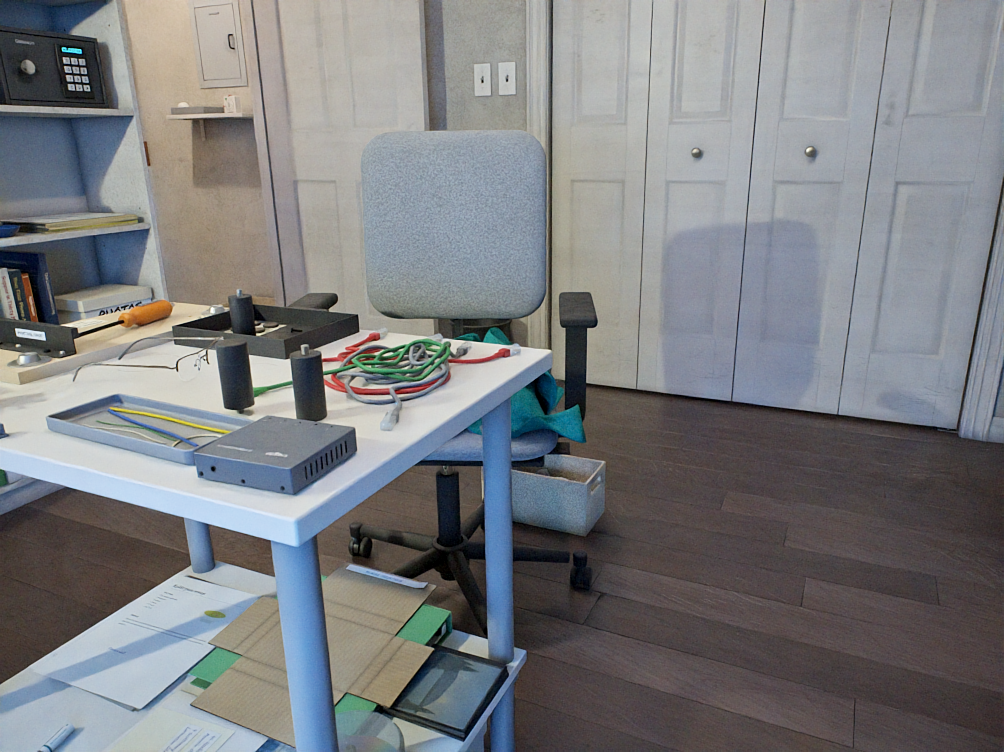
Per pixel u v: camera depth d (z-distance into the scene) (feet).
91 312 7.530
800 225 8.466
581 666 4.766
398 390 2.800
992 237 7.838
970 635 5.012
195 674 3.585
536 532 6.398
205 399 2.785
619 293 9.625
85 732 3.332
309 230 10.726
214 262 13.470
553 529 6.429
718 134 8.558
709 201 8.814
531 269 5.550
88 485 2.218
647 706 4.425
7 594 5.646
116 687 3.567
